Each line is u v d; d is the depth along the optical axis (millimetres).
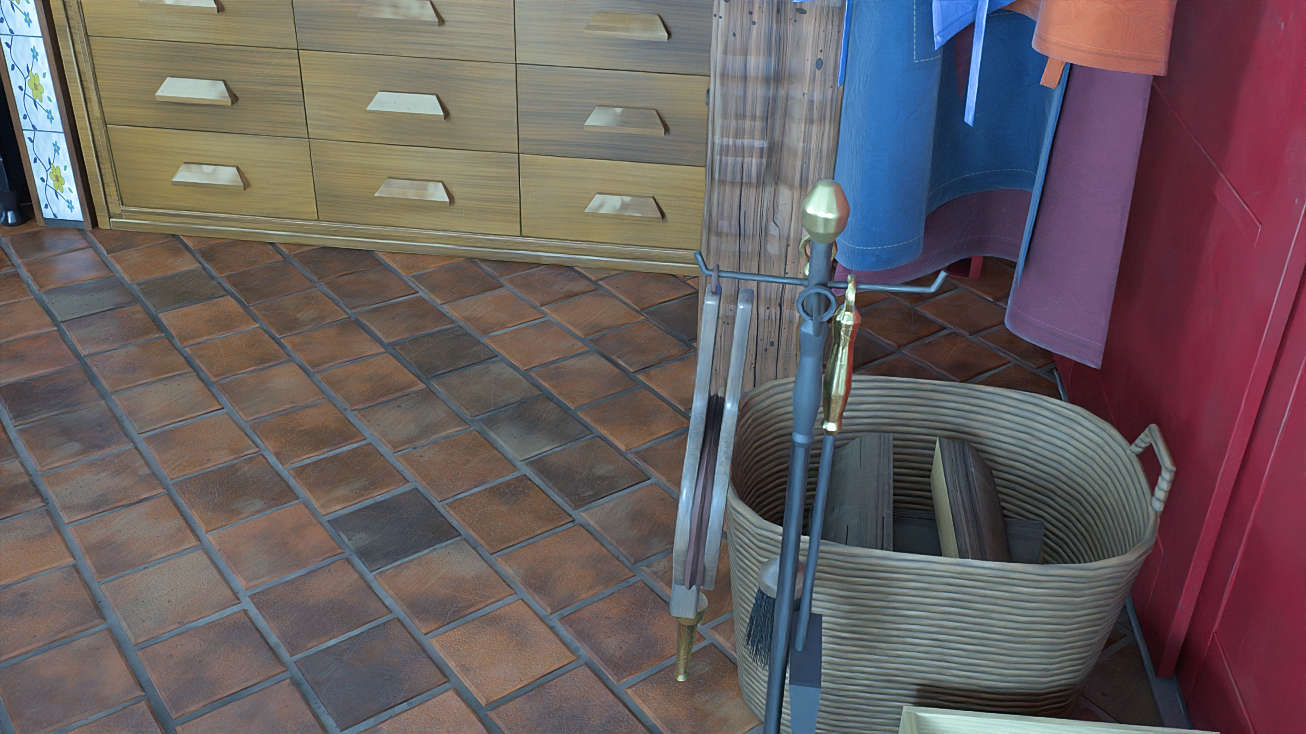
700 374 955
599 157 2551
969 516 1462
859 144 1559
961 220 1818
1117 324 1966
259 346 2331
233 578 1760
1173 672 1640
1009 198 1817
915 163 1539
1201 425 1546
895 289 911
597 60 2449
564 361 2316
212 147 2646
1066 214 1583
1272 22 1427
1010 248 1856
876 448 1566
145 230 2754
